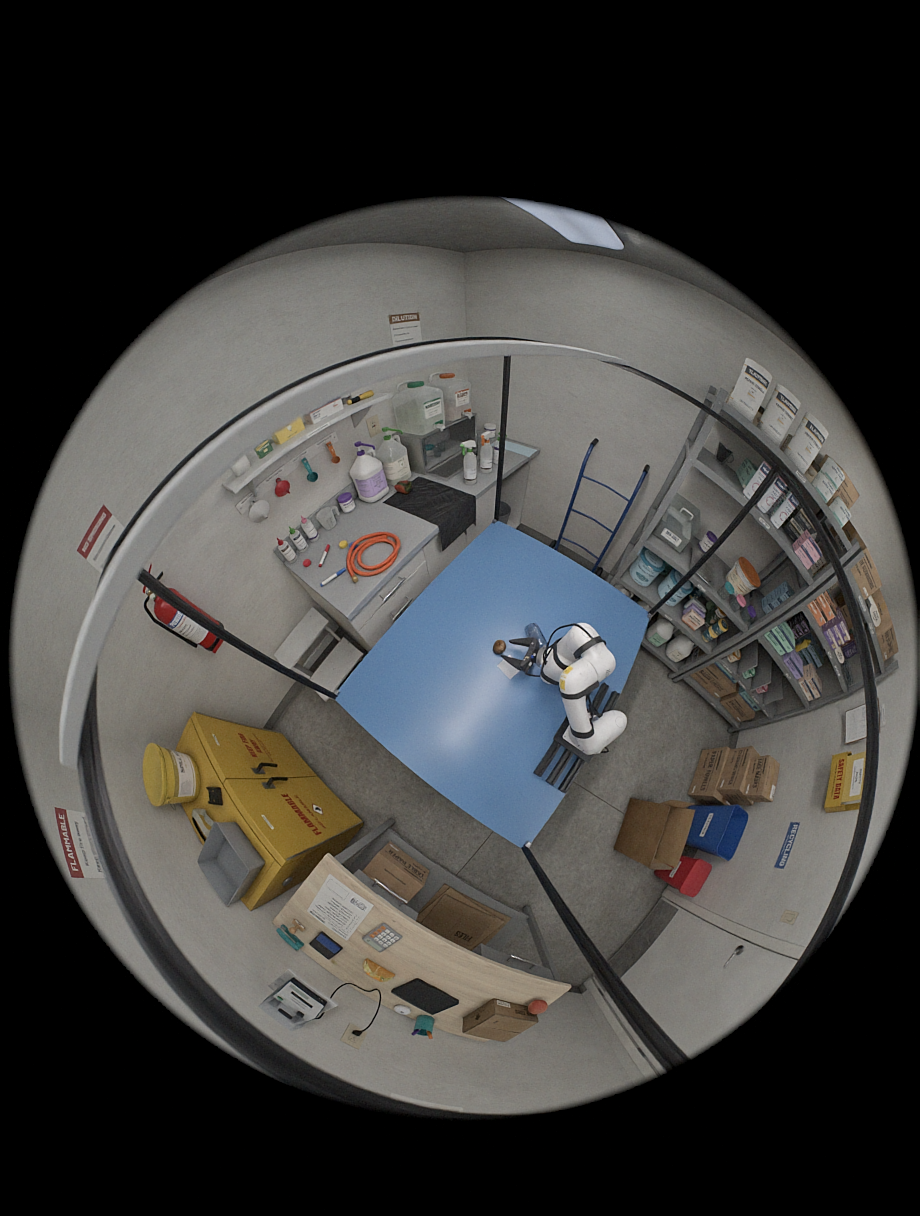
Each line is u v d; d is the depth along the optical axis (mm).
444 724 987
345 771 1604
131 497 250
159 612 531
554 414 1149
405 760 942
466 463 1127
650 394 668
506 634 1109
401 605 1361
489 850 1410
